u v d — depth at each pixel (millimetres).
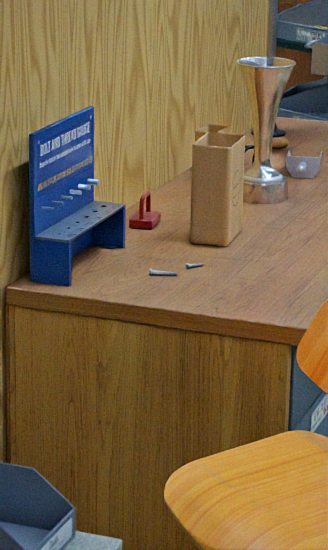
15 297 3055
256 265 3221
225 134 3412
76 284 3078
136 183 3704
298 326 2865
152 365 2996
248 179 3701
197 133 3844
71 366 3060
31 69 3072
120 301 2983
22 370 3103
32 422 3129
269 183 3684
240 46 4348
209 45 4091
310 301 3004
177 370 2980
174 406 3005
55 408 3101
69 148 3165
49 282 3076
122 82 3539
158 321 2959
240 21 4319
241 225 3450
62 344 3053
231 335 2914
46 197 3089
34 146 3005
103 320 3006
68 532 2026
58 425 3109
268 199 3687
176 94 3894
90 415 3077
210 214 3333
